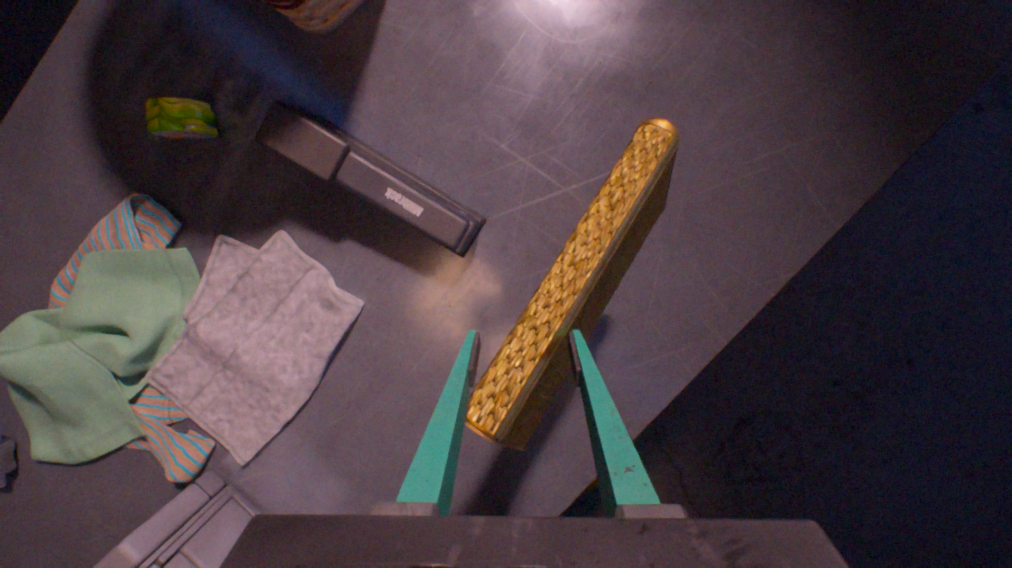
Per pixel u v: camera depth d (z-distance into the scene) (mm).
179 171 427
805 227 415
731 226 417
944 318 1414
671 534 79
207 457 462
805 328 1433
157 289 435
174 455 446
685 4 391
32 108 423
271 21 405
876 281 1405
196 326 424
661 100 403
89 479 477
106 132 424
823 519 1524
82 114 422
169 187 430
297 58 409
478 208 423
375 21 402
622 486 113
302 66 410
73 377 424
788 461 1498
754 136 405
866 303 1415
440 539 80
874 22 388
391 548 79
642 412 446
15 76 1404
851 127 401
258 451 466
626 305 431
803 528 80
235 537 432
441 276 433
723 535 79
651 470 1519
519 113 409
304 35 406
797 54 394
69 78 418
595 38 398
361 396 453
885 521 1517
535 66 403
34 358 408
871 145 403
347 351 447
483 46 402
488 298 434
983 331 1416
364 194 363
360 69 408
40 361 410
